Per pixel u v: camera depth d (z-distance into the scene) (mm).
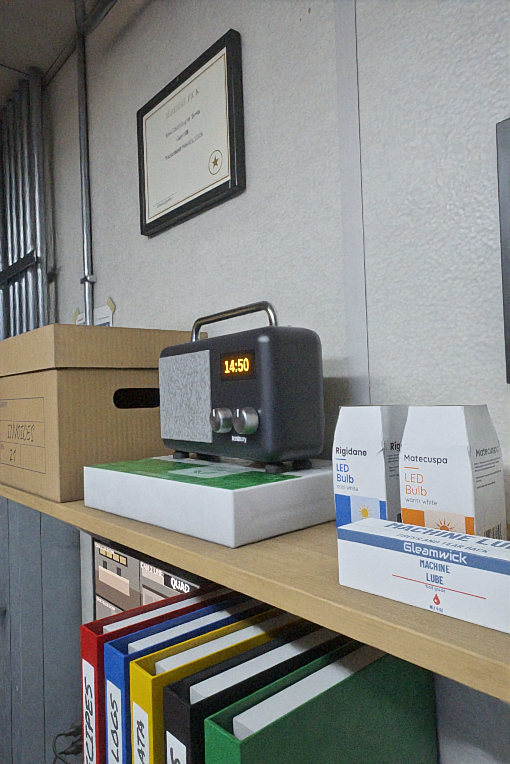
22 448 839
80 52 1267
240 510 485
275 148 785
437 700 598
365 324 664
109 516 632
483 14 550
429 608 331
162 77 1020
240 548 480
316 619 361
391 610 334
